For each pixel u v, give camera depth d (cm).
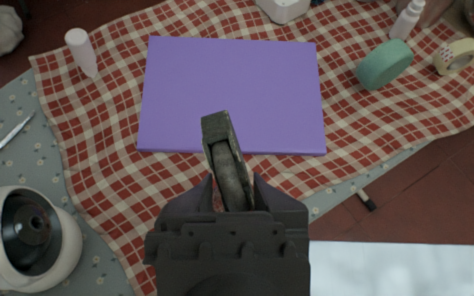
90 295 41.7
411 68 56.4
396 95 54.4
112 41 55.4
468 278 50.4
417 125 52.5
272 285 19.3
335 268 50.0
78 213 45.3
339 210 137.2
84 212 45.2
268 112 50.9
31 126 49.5
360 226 135.3
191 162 48.5
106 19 166.1
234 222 19.5
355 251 51.0
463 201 141.1
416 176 144.2
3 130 49.0
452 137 151.8
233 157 28.2
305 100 52.0
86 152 48.2
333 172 49.0
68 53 54.1
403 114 53.2
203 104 50.8
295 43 55.8
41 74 52.5
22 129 49.2
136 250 43.8
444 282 50.0
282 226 19.3
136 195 46.3
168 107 50.2
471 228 137.1
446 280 50.2
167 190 46.8
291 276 19.2
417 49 57.9
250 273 19.2
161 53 53.6
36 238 34.2
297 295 19.5
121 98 51.7
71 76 52.6
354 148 50.6
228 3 59.6
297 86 52.8
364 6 60.9
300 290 19.4
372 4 61.2
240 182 26.2
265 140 49.2
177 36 56.4
